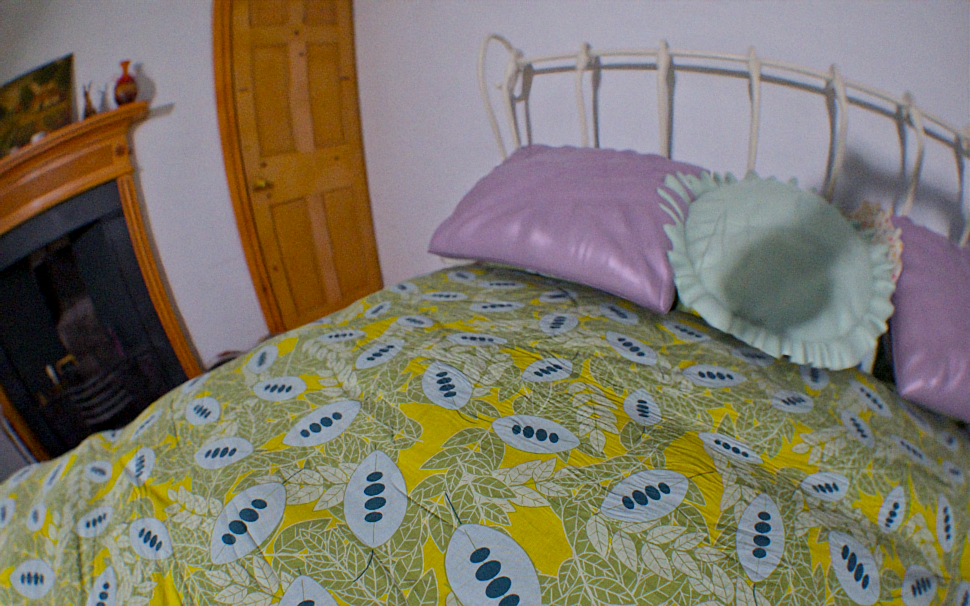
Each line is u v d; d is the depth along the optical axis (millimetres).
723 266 388
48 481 165
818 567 88
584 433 262
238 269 1322
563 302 515
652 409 287
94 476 204
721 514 161
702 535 153
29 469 163
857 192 378
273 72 1126
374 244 1876
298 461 254
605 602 134
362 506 218
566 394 312
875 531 79
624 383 320
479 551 181
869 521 91
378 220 1785
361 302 617
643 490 200
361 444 273
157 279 999
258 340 1433
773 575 103
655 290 425
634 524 178
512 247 587
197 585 132
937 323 123
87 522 143
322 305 1735
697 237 450
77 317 843
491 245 617
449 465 246
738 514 156
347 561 174
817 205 320
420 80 1190
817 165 443
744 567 119
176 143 931
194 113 940
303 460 256
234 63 974
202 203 1107
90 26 390
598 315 463
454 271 717
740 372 303
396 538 194
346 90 1426
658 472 211
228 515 187
